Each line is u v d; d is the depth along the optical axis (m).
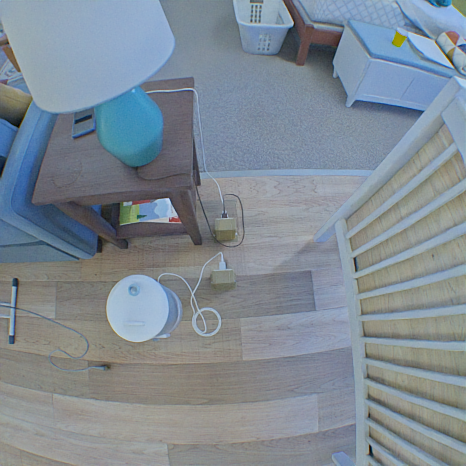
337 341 1.000
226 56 1.562
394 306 0.583
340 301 1.055
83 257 0.974
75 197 0.557
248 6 1.557
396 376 0.545
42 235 0.697
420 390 0.443
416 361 0.475
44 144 0.654
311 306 1.048
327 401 0.917
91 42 0.230
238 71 1.504
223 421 0.891
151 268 1.088
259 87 1.453
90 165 0.583
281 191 1.217
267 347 0.993
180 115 0.634
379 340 0.613
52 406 0.865
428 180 0.442
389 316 0.573
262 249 1.124
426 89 1.180
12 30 0.184
